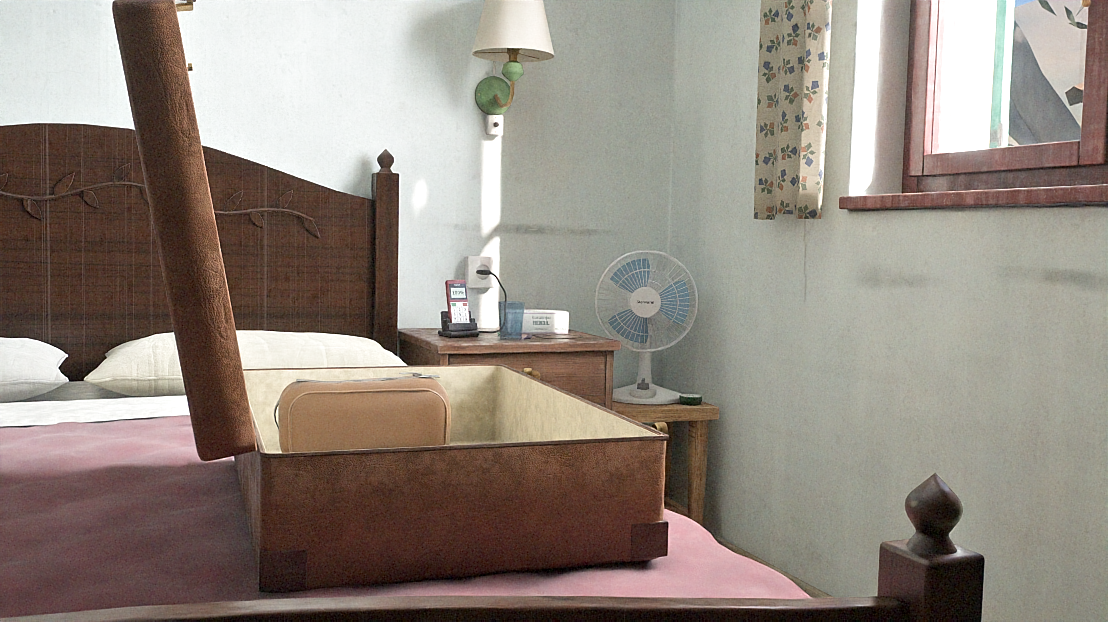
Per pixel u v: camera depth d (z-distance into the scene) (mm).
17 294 2305
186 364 859
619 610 717
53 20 2345
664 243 2983
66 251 2336
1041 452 1772
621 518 1002
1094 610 1678
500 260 2798
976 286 1907
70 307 2348
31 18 2328
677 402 2690
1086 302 1687
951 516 814
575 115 2848
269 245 2505
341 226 2567
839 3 2271
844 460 2267
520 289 2826
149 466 1373
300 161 2576
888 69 2257
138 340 2170
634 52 2900
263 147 2540
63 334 2347
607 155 2894
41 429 1640
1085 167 1849
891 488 2126
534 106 2800
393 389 1346
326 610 640
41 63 2343
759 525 2573
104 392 2182
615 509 999
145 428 1643
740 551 2628
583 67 2846
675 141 2957
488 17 2539
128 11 824
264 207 2493
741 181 2641
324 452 902
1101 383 1662
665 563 1027
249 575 952
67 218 2332
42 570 939
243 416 877
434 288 2732
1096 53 1799
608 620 714
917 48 2207
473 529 953
